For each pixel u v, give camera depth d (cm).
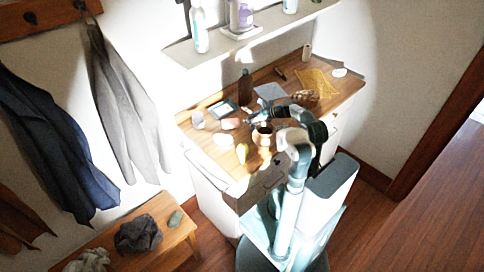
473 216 196.0
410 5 136.5
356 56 172.3
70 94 97.6
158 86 122.3
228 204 145.7
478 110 278.0
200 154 139.3
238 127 137.9
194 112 136.2
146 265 131.2
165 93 127.1
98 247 137.2
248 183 132.0
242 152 121.9
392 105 170.4
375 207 201.6
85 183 101.9
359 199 206.5
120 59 92.6
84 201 104.5
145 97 102.2
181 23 113.7
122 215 150.7
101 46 87.7
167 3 104.9
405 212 198.6
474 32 123.0
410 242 183.0
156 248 136.8
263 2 140.0
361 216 196.7
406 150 178.5
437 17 130.6
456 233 187.2
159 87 123.0
